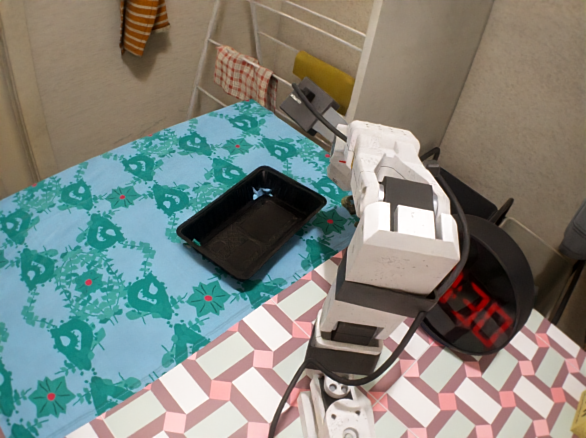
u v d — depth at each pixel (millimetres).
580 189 1027
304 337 444
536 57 965
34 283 436
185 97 1525
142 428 350
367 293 248
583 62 872
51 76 1083
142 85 1353
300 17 1517
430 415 394
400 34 760
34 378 359
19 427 320
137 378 383
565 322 1224
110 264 473
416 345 452
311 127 405
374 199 229
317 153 672
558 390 422
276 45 1683
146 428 350
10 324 393
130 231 512
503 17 980
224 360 413
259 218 557
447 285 257
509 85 1065
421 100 1014
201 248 467
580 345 1203
